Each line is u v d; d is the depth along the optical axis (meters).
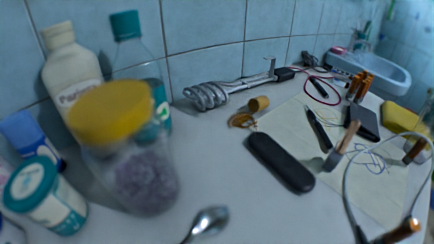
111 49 0.244
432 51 1.004
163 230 0.177
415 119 0.311
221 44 0.373
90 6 0.188
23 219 0.151
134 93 0.132
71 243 0.147
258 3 0.361
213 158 0.261
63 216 0.136
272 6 0.389
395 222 0.161
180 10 0.276
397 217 0.166
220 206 0.193
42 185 0.114
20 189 0.107
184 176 0.236
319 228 0.175
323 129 0.292
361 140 0.287
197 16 0.301
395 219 0.164
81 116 0.109
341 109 0.369
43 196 0.111
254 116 0.340
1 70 0.142
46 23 0.159
